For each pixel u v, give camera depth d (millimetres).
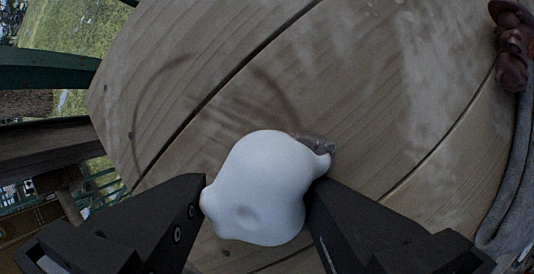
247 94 114
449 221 94
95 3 1184
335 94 104
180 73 121
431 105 91
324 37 101
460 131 87
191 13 114
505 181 67
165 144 132
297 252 124
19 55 96
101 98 143
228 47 112
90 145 217
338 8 96
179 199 71
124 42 130
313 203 88
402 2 86
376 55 96
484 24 66
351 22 96
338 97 104
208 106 120
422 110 93
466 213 89
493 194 79
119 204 59
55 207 403
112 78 137
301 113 109
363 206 70
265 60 109
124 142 140
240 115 116
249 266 131
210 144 122
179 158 129
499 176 77
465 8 71
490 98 76
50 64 159
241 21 109
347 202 74
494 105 75
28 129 113
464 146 87
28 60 114
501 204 66
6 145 71
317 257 118
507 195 62
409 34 89
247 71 112
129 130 137
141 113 132
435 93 90
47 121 143
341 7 96
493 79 72
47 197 1026
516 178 56
